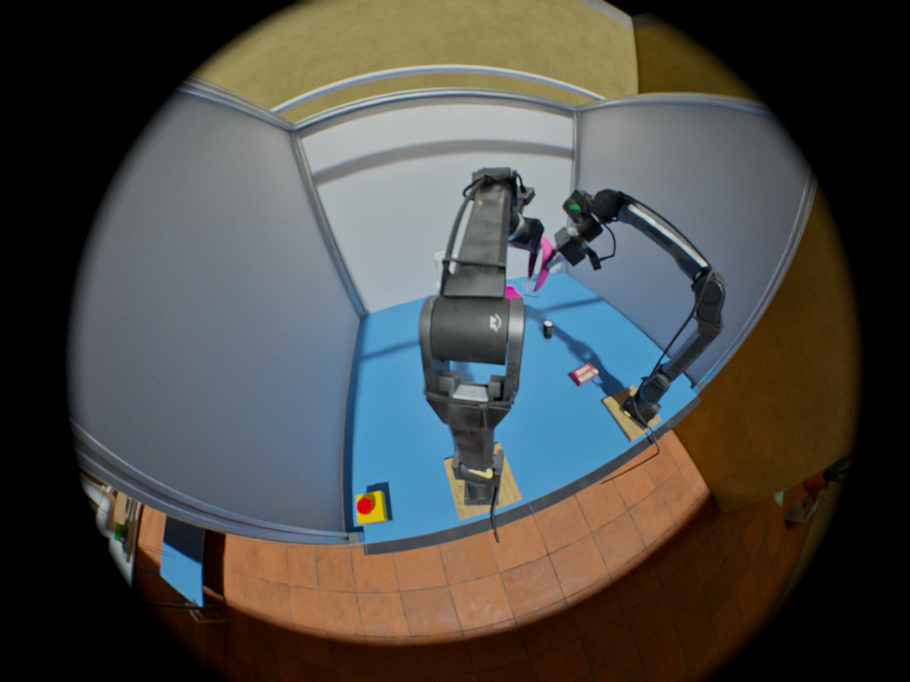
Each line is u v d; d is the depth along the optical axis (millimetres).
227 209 193
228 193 182
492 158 660
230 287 234
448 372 201
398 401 644
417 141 547
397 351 810
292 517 256
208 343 184
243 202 233
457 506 410
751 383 526
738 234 227
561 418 545
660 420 465
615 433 486
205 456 140
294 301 460
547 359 701
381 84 383
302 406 415
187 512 72
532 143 622
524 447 504
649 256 599
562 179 770
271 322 356
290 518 250
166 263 91
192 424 133
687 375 562
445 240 900
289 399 374
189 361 145
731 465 630
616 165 520
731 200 195
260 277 323
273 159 296
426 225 824
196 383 153
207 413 164
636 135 354
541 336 785
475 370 701
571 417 542
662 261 550
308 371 478
